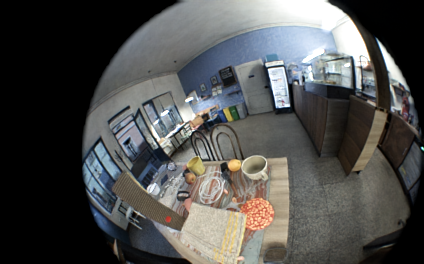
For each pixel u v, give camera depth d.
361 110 0.473
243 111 3.442
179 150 3.227
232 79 2.894
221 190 0.424
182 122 3.512
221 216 0.298
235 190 0.414
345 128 0.855
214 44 1.787
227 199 0.385
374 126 0.369
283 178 0.400
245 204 0.343
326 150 1.180
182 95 3.299
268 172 0.446
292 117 2.653
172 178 0.609
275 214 0.292
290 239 0.637
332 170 1.041
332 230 0.526
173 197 0.452
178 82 2.869
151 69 1.110
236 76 2.807
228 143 2.374
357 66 0.676
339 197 0.745
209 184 0.478
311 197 0.903
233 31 1.322
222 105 3.737
